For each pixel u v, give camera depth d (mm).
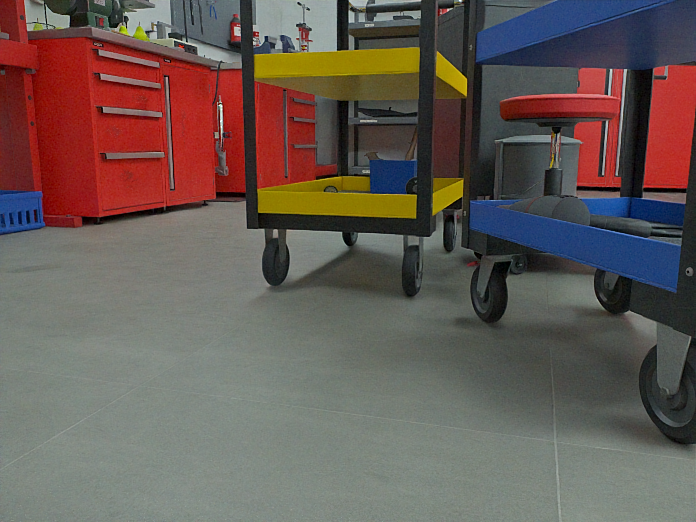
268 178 4278
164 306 1370
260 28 5454
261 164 4157
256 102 4041
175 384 923
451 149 2675
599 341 1131
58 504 616
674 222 1197
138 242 2270
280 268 1556
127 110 2824
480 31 1175
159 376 955
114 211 2820
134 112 2873
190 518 593
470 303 1401
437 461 700
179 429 778
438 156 2827
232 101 4089
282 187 1684
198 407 843
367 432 770
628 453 720
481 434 766
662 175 4703
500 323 1244
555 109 1629
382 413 825
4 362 1017
